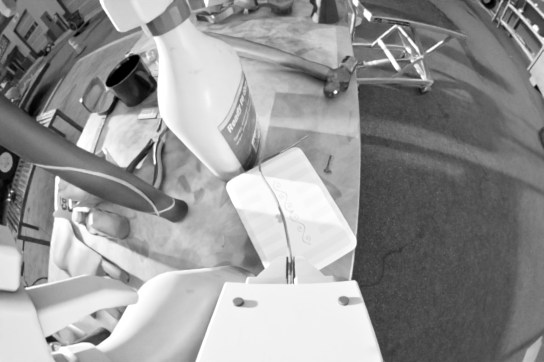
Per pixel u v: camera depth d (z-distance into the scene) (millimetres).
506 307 673
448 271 894
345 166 274
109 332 235
